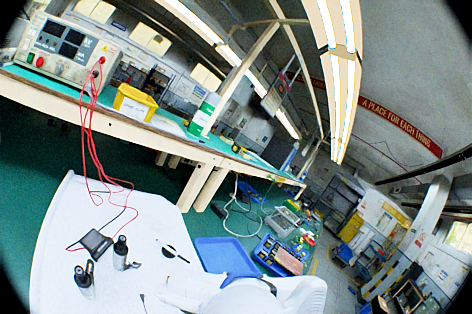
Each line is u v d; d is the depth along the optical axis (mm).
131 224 387
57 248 123
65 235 169
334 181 5454
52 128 369
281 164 1565
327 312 979
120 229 335
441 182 799
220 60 5441
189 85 5426
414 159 2044
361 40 283
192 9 623
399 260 1039
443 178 772
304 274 653
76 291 90
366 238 3635
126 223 370
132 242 332
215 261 498
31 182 150
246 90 1226
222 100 756
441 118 704
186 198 641
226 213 836
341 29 340
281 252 695
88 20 1594
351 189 4928
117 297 159
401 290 1111
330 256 2670
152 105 362
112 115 287
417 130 1380
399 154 2585
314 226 1644
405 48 681
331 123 1112
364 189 4610
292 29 1977
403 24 446
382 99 1854
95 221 287
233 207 1034
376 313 622
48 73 123
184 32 4039
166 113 744
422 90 848
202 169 617
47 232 120
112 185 451
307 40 2031
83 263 161
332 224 4615
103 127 284
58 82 169
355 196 4754
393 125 1763
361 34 260
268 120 8134
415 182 2545
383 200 3959
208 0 1130
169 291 112
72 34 125
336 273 2008
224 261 521
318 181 5917
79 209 266
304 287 87
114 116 292
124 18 2435
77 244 185
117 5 1626
